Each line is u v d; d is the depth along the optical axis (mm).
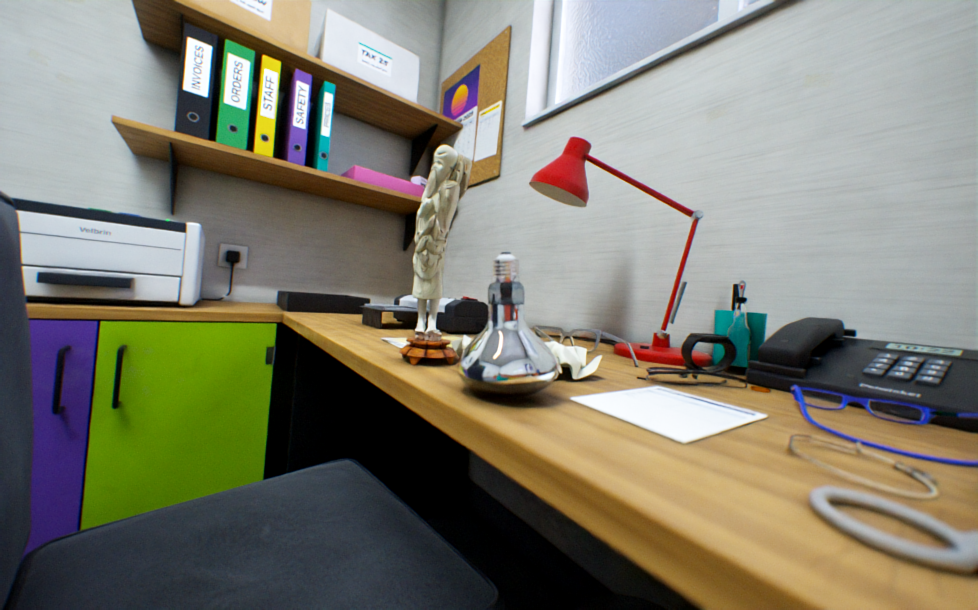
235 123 1061
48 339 716
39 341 709
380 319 777
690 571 138
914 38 551
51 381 720
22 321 389
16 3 983
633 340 881
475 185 1484
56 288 766
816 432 285
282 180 1301
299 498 561
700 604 134
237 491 575
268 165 1144
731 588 127
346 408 1063
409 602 401
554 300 1094
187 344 851
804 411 304
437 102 1813
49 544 450
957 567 129
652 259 857
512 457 221
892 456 244
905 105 553
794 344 452
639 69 908
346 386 1061
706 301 757
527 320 1182
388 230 1683
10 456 335
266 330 953
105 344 766
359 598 399
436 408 297
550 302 1107
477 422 252
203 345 870
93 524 765
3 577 313
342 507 551
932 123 531
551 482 195
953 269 506
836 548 139
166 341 828
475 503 1318
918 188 537
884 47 576
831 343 503
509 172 1313
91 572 403
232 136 1058
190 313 851
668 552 145
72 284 759
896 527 157
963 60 513
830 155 618
